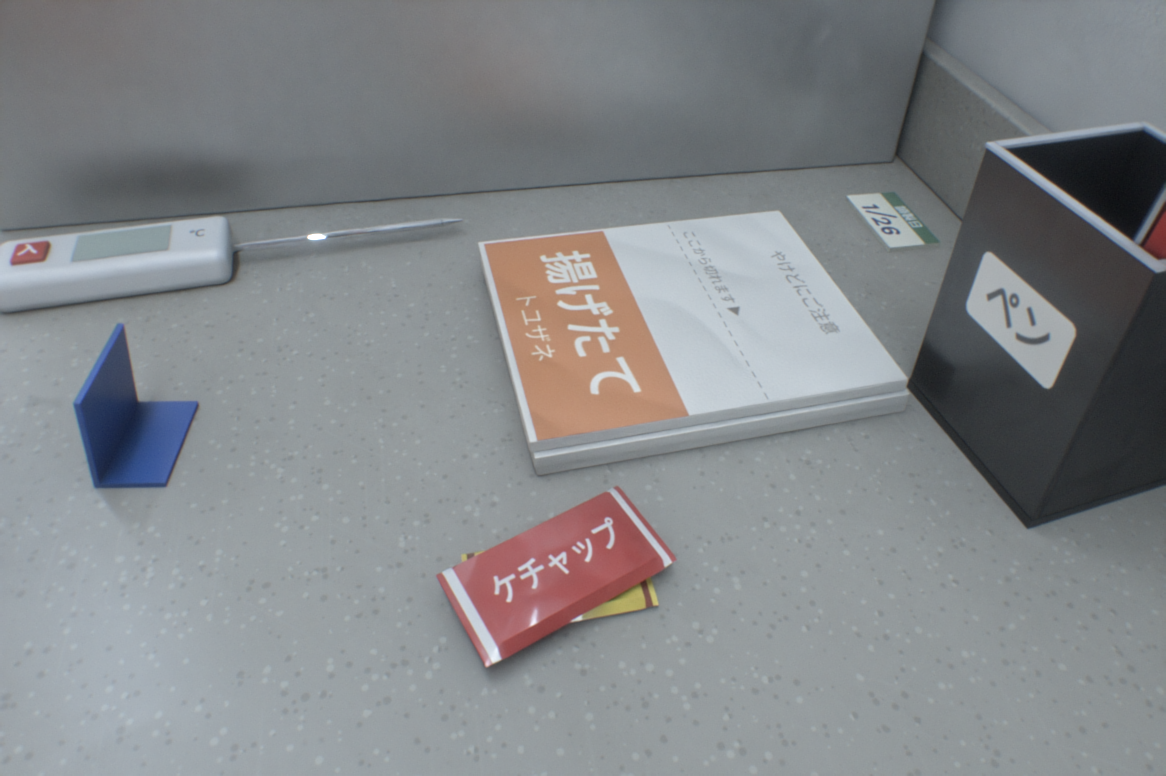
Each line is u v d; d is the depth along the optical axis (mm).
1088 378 264
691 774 229
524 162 448
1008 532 297
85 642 248
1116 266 248
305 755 227
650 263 383
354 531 284
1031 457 292
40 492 289
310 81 398
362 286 386
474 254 410
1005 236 288
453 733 234
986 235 296
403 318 370
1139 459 298
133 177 404
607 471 310
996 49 435
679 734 237
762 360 336
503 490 301
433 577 272
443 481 302
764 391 323
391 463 307
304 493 295
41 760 222
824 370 334
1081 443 277
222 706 236
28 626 251
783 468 315
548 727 237
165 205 416
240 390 332
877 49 457
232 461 304
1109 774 234
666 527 292
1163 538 298
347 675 245
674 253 390
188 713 234
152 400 325
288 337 357
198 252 370
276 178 422
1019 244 282
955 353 321
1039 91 408
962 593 277
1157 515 306
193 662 246
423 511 292
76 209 407
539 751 232
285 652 250
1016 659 260
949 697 249
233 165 413
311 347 353
